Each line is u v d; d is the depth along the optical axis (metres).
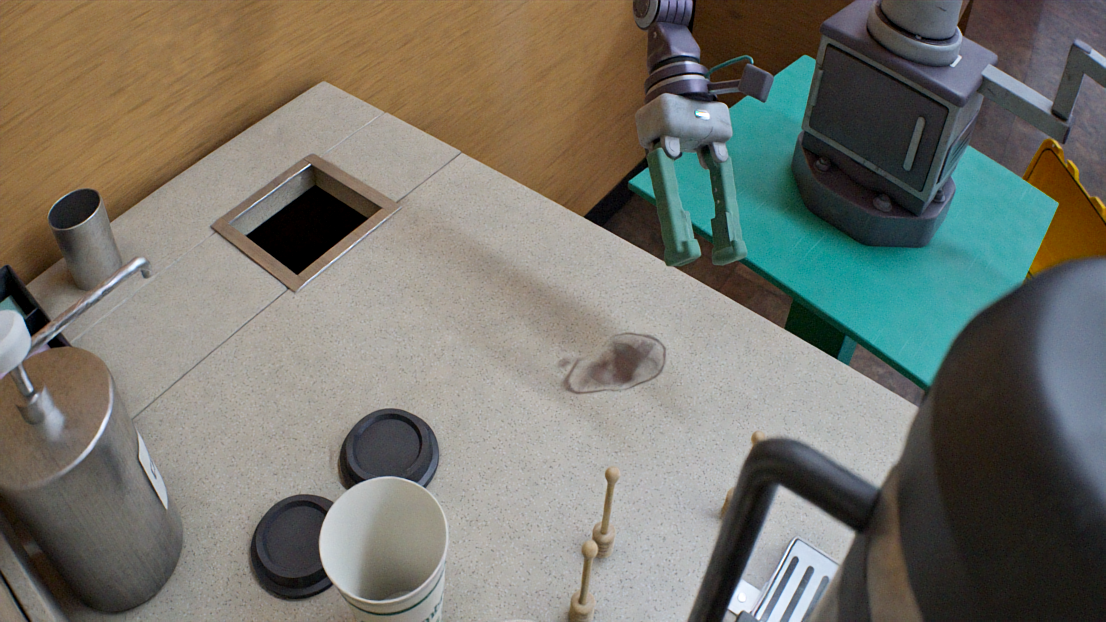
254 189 1.011
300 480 0.723
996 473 0.179
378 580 0.626
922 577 0.201
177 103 1.011
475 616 0.638
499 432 0.762
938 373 0.222
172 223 0.967
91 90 0.892
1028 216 1.016
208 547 0.672
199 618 0.627
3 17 0.751
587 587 0.598
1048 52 3.289
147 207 0.990
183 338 0.838
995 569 0.172
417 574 0.630
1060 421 0.169
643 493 0.717
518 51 1.627
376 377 0.806
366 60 1.280
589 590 0.654
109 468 0.546
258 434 0.756
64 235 0.826
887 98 0.883
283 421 0.767
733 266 2.232
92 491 0.535
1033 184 2.065
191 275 0.904
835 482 0.278
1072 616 0.152
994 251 0.964
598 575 0.663
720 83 0.690
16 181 0.849
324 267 0.909
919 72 0.839
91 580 0.584
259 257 0.920
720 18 2.098
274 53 1.116
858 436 0.755
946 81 0.826
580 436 0.759
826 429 0.762
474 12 1.456
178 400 0.781
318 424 0.766
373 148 1.069
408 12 1.312
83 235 0.836
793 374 0.809
